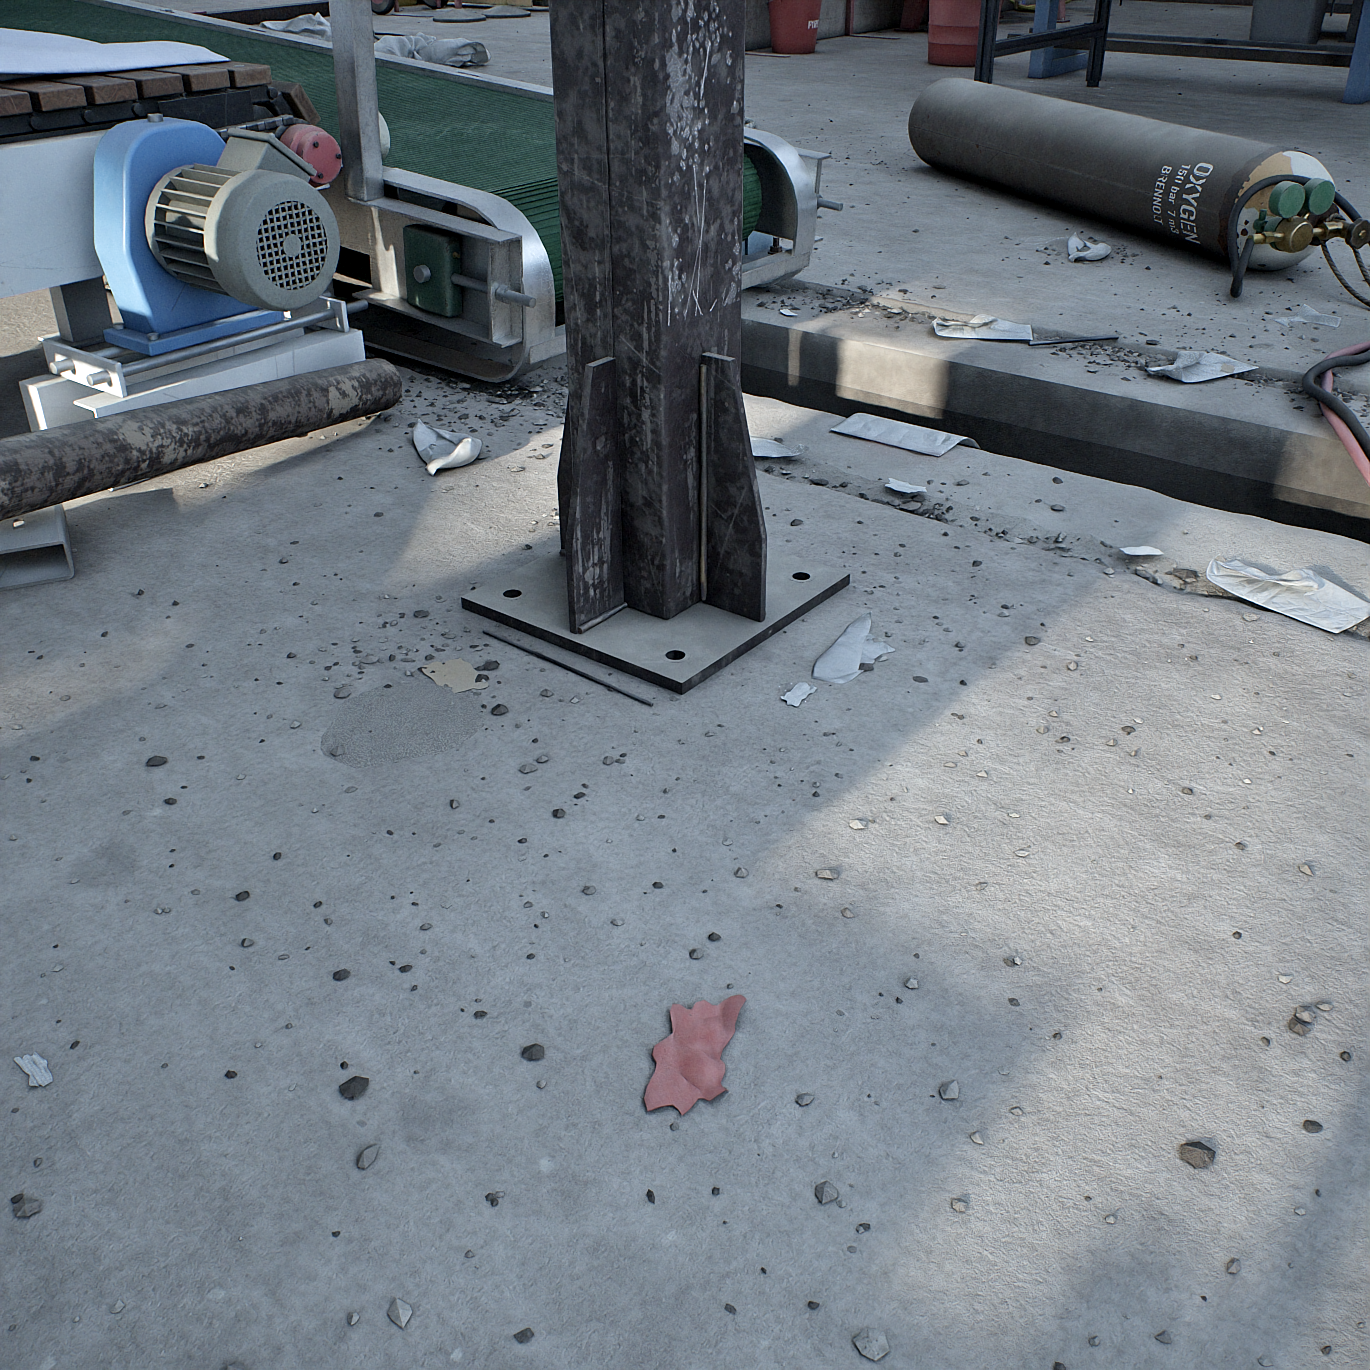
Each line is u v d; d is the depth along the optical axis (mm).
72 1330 769
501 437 1988
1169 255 2919
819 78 5471
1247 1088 919
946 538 1680
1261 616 1502
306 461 1910
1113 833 1163
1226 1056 944
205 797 1214
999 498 1802
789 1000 992
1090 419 2201
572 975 1015
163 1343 762
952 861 1131
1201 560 1644
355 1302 783
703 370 1364
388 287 2249
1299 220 2549
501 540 1680
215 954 1037
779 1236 820
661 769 1249
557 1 1225
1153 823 1175
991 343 2389
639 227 1272
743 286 2515
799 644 1451
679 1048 948
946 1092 912
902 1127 891
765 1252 811
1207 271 2801
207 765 1257
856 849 1145
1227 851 1141
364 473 1870
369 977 1014
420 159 2333
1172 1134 885
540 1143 881
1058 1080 925
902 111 4695
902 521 1725
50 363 1820
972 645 1447
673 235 1273
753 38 6346
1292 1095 913
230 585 1576
